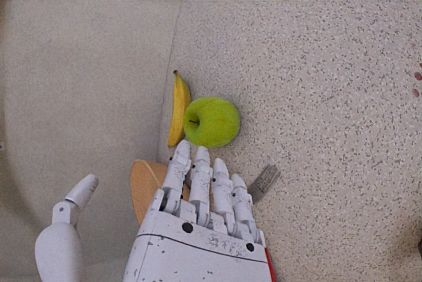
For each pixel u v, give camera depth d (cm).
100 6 23.0
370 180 10.1
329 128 13.7
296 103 16.4
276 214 19.4
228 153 25.7
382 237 7.9
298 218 16.9
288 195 18.0
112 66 31.2
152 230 6.4
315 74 14.0
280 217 18.9
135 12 28.1
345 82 11.5
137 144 43.6
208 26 25.8
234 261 6.5
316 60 13.5
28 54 18.3
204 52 27.5
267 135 20.0
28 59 18.7
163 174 29.1
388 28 5.7
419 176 5.3
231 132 21.0
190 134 22.0
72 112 29.7
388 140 8.5
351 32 9.4
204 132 19.8
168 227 6.6
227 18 22.1
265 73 19.0
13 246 25.0
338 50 11.2
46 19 17.4
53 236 5.1
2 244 21.8
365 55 9.0
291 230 17.6
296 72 15.7
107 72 31.1
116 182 44.0
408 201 6.1
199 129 20.5
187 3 29.7
